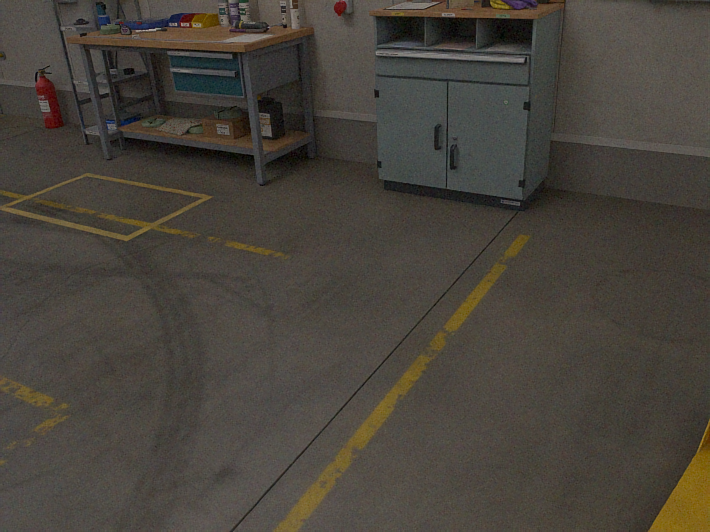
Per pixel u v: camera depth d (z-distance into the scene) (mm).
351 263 3170
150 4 4845
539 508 1809
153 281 3101
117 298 2971
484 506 1824
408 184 3923
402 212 3696
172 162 4701
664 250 3139
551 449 2006
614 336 2524
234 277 3098
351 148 4501
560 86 3648
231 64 3875
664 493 1834
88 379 2435
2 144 5339
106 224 3743
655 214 3513
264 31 4138
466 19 3727
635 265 3020
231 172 4445
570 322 2624
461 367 2395
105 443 2122
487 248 3245
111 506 1886
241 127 4487
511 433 2077
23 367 2523
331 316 2749
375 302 2834
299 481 1939
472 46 3435
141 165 4674
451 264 3113
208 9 4607
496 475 1924
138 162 4739
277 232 3533
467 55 3329
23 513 1877
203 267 3206
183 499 1897
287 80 4260
